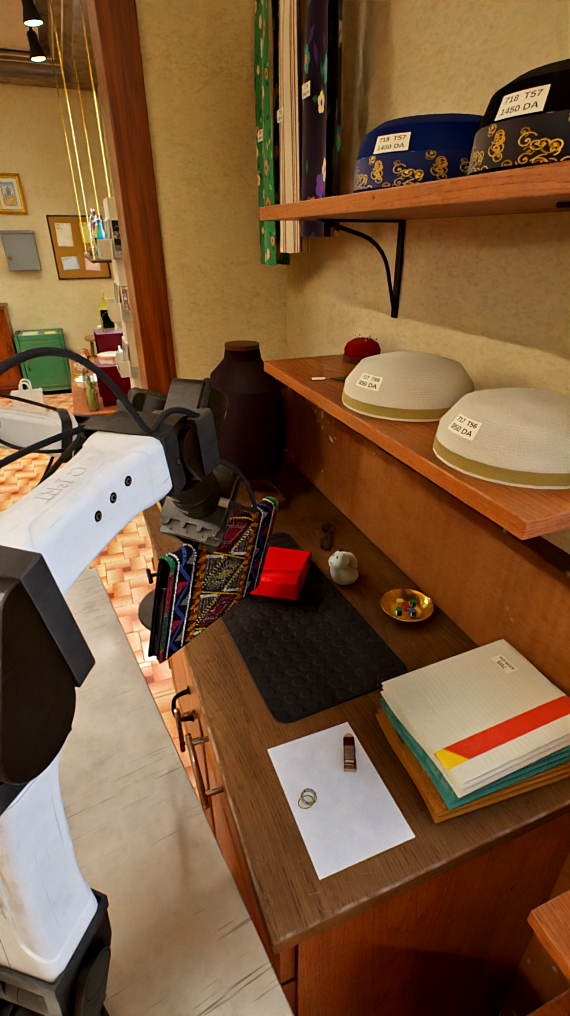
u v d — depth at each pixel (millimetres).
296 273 1347
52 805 350
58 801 356
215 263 1333
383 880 574
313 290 1270
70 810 636
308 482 1504
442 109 757
